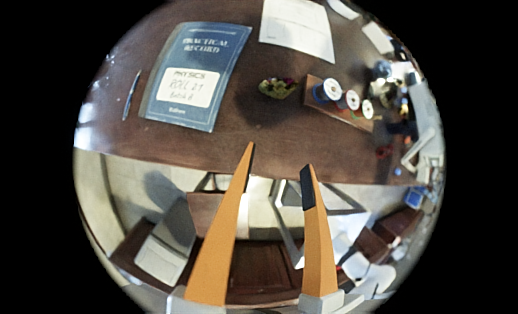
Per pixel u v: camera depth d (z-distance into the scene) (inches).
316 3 6.13
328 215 17.21
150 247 20.76
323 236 2.10
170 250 24.48
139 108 7.88
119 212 43.46
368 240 51.59
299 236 61.24
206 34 6.67
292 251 24.02
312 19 7.19
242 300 24.68
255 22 7.19
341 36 8.07
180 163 9.96
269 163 11.04
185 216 40.34
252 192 50.12
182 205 43.42
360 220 19.63
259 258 44.47
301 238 62.04
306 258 2.10
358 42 8.29
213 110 8.83
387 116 11.68
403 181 16.91
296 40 8.11
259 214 53.37
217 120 9.55
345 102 8.42
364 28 6.83
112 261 13.95
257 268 39.14
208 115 8.88
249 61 8.51
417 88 7.86
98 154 29.13
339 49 8.67
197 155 10.03
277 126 10.31
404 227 54.06
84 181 18.39
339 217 17.79
